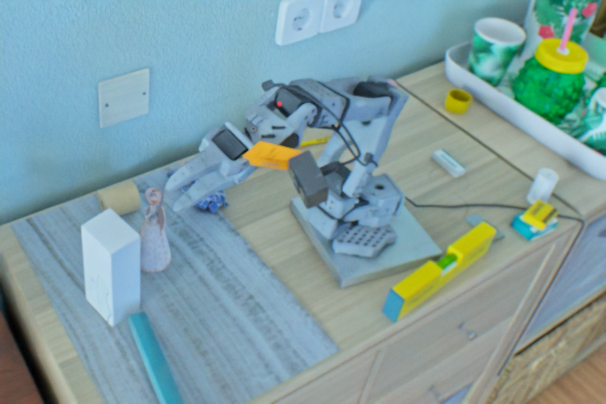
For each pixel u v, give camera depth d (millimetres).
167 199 1008
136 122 1030
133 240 768
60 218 976
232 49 1047
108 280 784
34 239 944
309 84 731
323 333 822
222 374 779
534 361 1326
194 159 661
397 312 823
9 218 1007
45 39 872
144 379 773
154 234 873
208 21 992
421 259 895
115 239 767
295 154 650
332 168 638
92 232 776
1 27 832
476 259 911
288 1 1038
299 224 970
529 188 1026
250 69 1091
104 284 798
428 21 1264
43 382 938
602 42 1287
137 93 991
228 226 965
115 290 793
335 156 857
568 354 1470
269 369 783
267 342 813
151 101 1022
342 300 863
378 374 906
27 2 831
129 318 816
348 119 743
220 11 993
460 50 1275
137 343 793
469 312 959
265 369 784
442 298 865
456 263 876
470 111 1182
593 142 1041
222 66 1056
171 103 1045
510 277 968
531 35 1254
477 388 1224
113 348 806
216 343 812
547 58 1093
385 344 849
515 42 1156
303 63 1148
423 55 1316
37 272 898
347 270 880
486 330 1052
